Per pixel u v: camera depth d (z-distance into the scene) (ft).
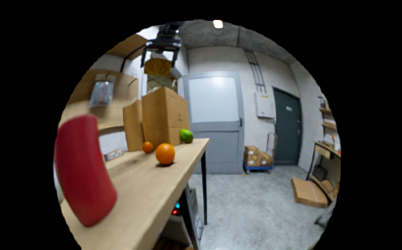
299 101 3.099
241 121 4.276
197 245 1.165
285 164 5.993
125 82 0.995
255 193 3.745
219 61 3.907
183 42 2.480
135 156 0.882
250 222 2.418
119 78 0.792
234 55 3.258
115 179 0.396
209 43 2.697
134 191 0.303
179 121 1.237
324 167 1.706
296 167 5.179
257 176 5.103
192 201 1.721
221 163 5.615
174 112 1.072
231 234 2.175
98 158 0.175
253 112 5.136
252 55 2.689
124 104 1.218
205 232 2.384
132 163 0.651
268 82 3.674
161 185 0.344
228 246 1.806
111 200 0.204
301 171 4.400
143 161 0.671
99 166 0.177
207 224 2.667
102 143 0.969
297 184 2.948
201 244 1.990
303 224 1.162
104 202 0.167
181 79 4.094
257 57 2.634
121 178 0.408
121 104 1.146
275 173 5.049
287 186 3.523
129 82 1.096
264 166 5.082
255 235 1.896
